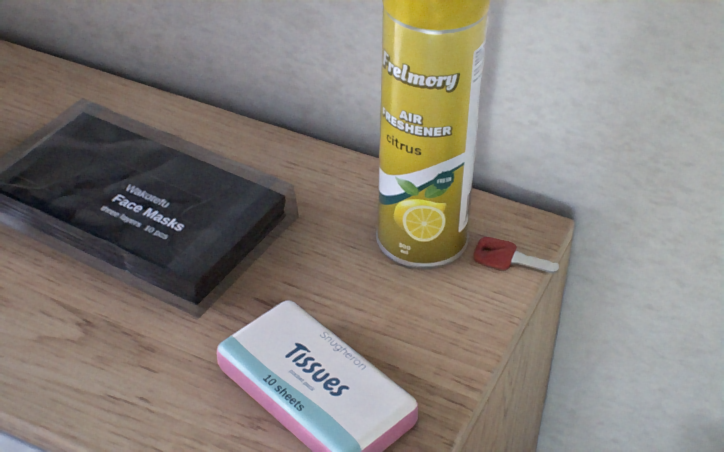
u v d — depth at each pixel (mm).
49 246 685
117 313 644
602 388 812
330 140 787
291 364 590
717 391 764
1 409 591
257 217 680
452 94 594
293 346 599
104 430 581
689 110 645
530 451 838
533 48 668
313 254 682
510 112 703
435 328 638
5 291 656
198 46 791
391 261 678
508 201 721
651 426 813
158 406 594
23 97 800
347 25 720
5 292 655
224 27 769
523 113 699
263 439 578
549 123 695
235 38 770
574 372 815
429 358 621
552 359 817
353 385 580
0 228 696
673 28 619
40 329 634
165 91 808
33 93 804
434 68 582
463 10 562
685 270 715
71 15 830
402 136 616
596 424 838
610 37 640
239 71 787
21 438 594
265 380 582
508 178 735
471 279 668
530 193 734
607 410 823
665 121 657
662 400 792
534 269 675
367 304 651
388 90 607
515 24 663
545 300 695
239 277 667
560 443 869
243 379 591
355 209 714
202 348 624
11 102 795
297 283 663
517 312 648
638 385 794
